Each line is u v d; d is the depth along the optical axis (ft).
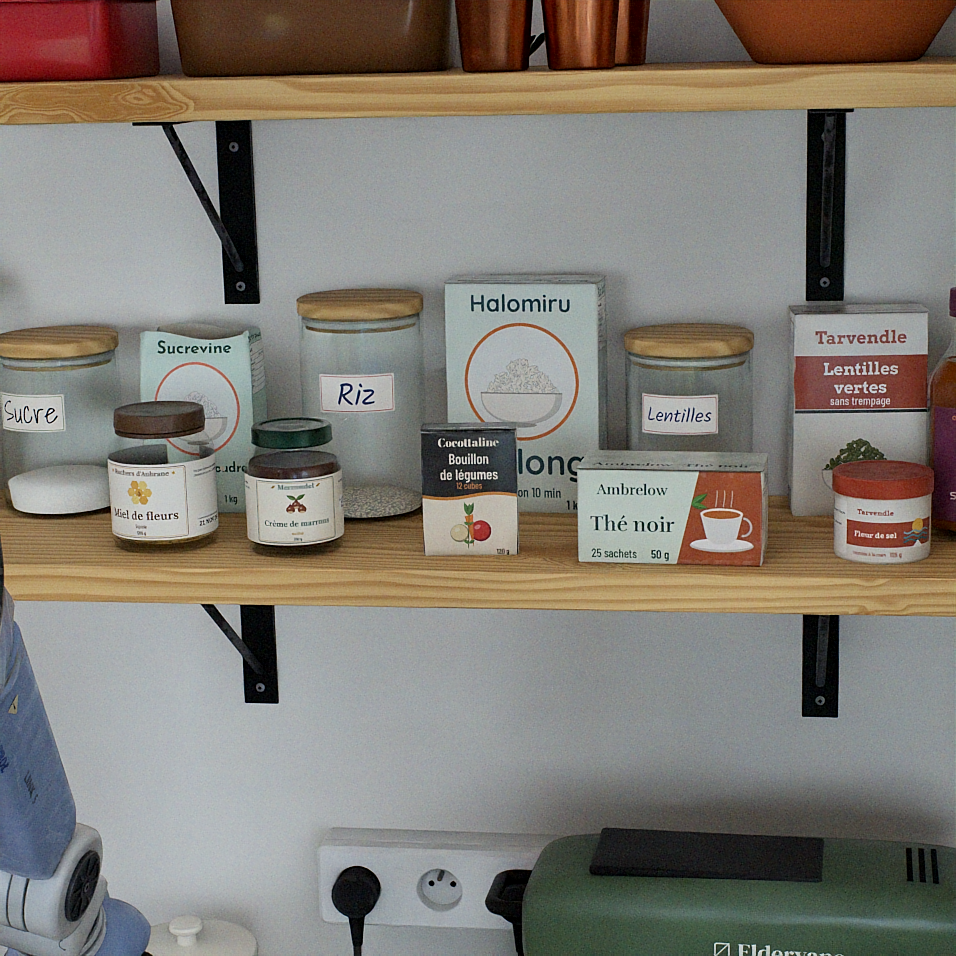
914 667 5.638
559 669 5.791
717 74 4.547
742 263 5.474
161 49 5.585
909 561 4.852
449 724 5.875
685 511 4.861
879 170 5.370
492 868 5.787
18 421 5.468
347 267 5.637
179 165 5.646
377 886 5.845
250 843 6.047
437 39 4.968
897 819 5.737
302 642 5.889
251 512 5.069
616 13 4.783
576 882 4.993
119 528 5.141
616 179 5.477
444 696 5.860
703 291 5.506
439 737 5.888
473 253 5.576
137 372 5.791
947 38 5.275
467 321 5.383
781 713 5.722
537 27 5.423
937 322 5.431
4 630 3.413
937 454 5.028
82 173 5.692
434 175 5.547
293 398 5.739
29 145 5.697
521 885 5.708
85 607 5.966
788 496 5.443
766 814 5.791
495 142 5.504
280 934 6.095
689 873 4.962
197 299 5.719
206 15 4.959
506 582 4.869
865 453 5.294
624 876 4.995
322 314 5.277
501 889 5.187
